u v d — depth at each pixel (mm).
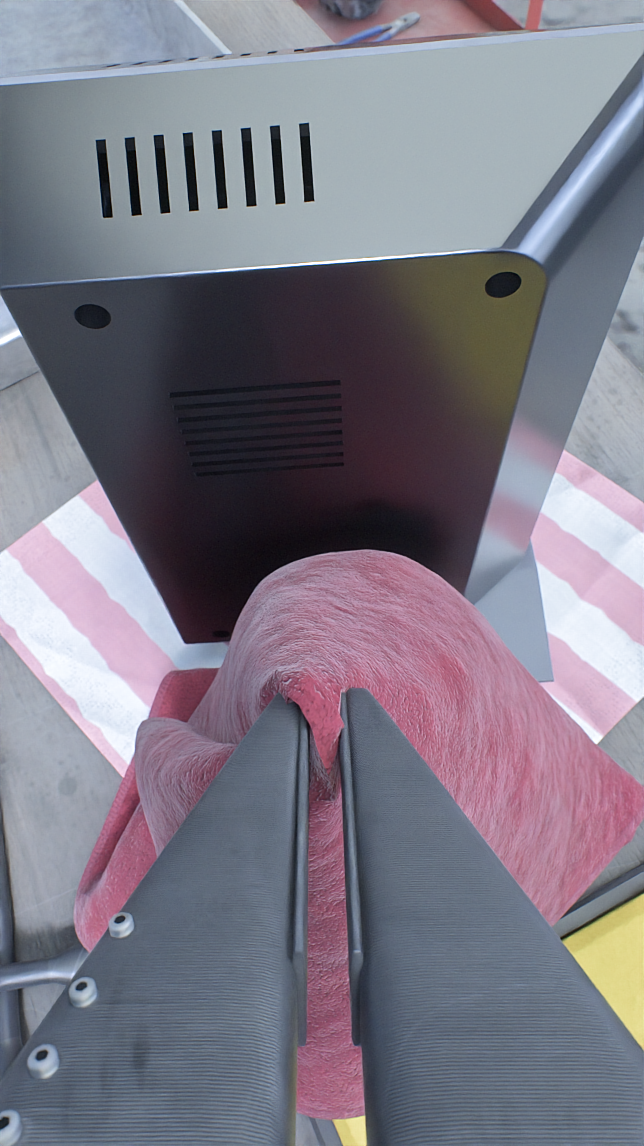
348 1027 192
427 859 106
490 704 206
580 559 349
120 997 88
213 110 149
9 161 151
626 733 318
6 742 329
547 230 152
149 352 170
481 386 184
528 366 180
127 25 518
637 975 263
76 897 296
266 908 99
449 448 205
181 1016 86
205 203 151
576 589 343
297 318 163
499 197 150
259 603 203
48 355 169
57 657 343
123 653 342
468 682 197
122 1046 83
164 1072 80
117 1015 86
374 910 99
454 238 150
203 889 102
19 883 306
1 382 398
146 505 222
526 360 178
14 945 297
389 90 148
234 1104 78
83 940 281
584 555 350
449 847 108
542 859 245
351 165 150
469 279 156
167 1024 85
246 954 93
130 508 223
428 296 160
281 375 178
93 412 186
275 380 179
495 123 149
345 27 1678
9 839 313
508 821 216
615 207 161
